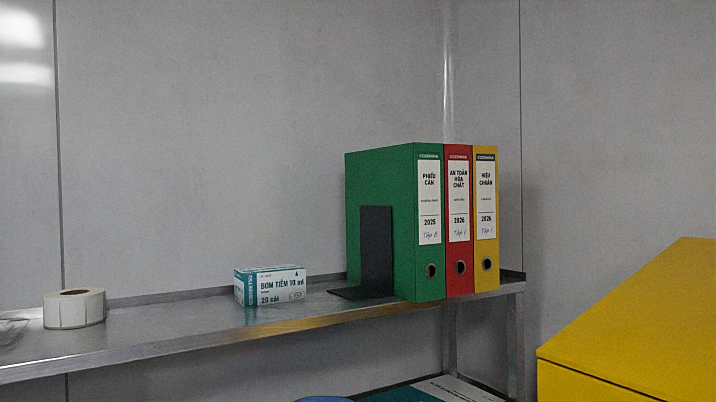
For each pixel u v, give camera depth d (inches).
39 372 25.94
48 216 37.89
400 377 55.45
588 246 43.19
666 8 36.97
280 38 47.61
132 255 40.98
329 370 50.73
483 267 40.97
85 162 39.14
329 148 50.49
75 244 38.84
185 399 43.31
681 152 36.34
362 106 52.51
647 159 38.51
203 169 43.93
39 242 37.60
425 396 47.21
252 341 46.43
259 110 46.58
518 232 50.02
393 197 39.70
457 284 39.54
